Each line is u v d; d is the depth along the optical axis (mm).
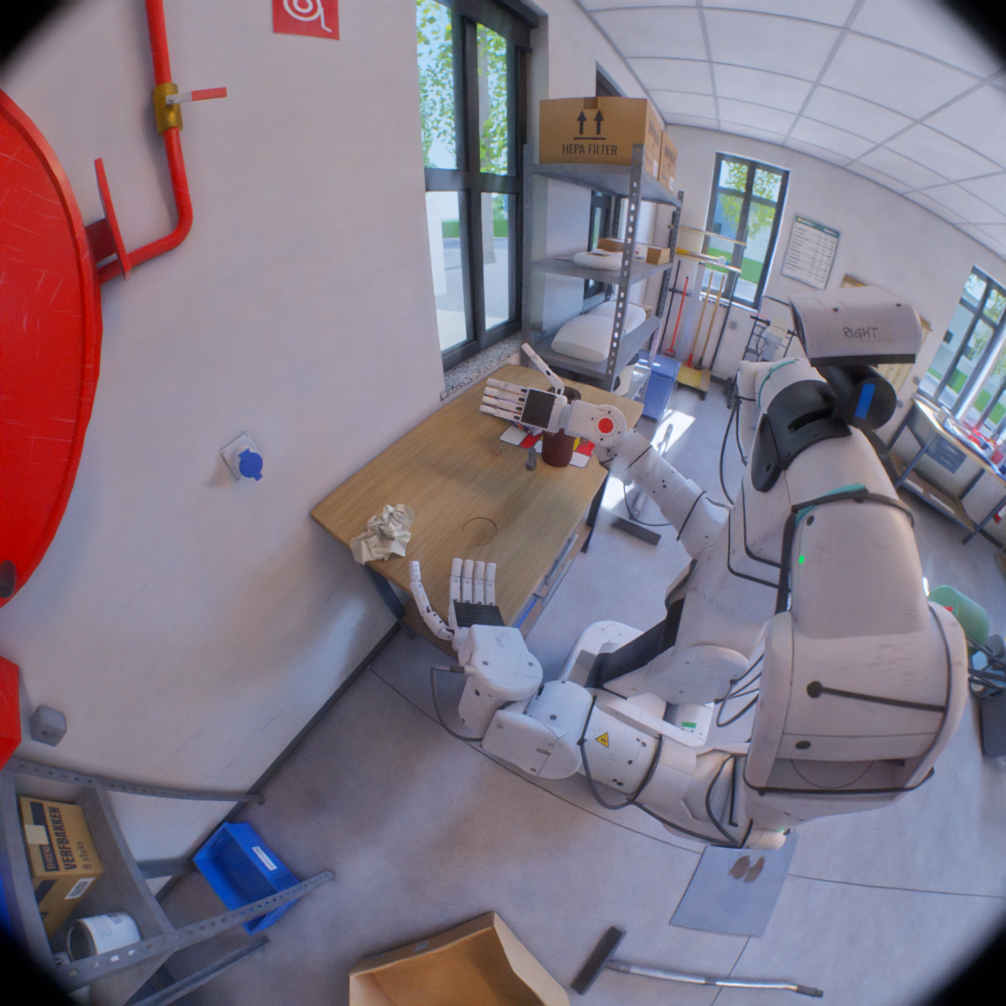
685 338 3084
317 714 1112
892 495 131
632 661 671
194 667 575
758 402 346
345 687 1238
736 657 354
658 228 2536
